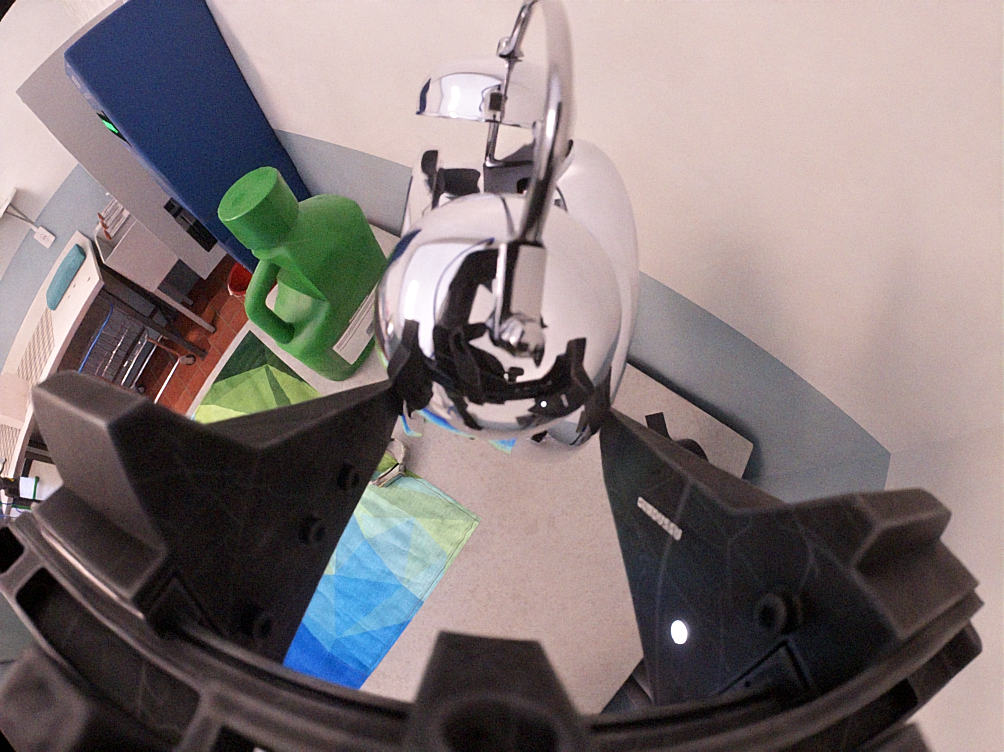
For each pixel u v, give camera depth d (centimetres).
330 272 31.2
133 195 53.7
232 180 45.4
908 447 23.6
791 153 14.9
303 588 5.6
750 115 14.8
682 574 5.5
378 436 8.5
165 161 32.1
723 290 28.5
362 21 20.9
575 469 40.1
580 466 40.2
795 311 24.4
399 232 57.5
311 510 5.9
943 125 6.3
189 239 78.4
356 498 7.7
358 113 33.9
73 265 82.6
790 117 13.1
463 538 37.6
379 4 18.7
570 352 5.8
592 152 8.6
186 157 35.0
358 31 22.1
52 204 66.2
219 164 41.3
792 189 16.8
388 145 37.2
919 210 10.8
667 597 5.7
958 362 13.9
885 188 11.8
